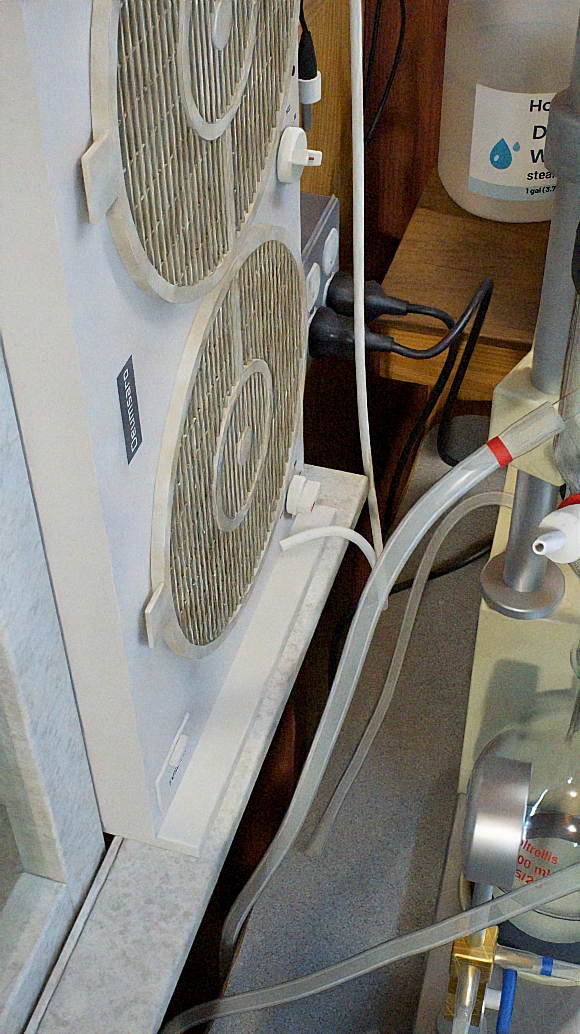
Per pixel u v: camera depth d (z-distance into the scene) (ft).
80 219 1.672
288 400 2.783
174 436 2.124
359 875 3.132
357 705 3.473
